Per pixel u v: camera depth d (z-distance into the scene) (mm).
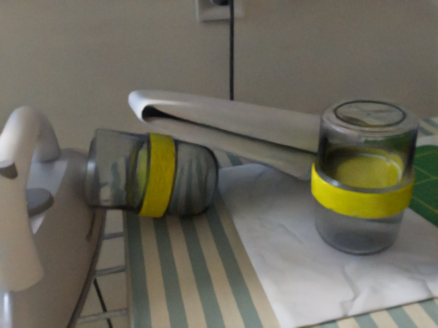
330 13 673
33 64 614
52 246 365
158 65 653
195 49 654
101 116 669
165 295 374
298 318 341
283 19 662
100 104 661
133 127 689
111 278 815
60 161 473
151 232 453
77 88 642
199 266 403
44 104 643
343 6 672
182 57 655
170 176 414
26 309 317
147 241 440
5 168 316
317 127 448
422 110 793
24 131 384
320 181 376
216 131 430
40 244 356
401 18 702
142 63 646
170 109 401
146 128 694
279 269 389
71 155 487
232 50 591
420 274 375
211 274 393
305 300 356
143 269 404
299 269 388
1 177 318
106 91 654
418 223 436
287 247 415
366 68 730
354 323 337
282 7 653
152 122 401
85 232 421
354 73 729
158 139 428
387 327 332
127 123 684
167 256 418
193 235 445
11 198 313
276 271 387
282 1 649
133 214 484
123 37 624
